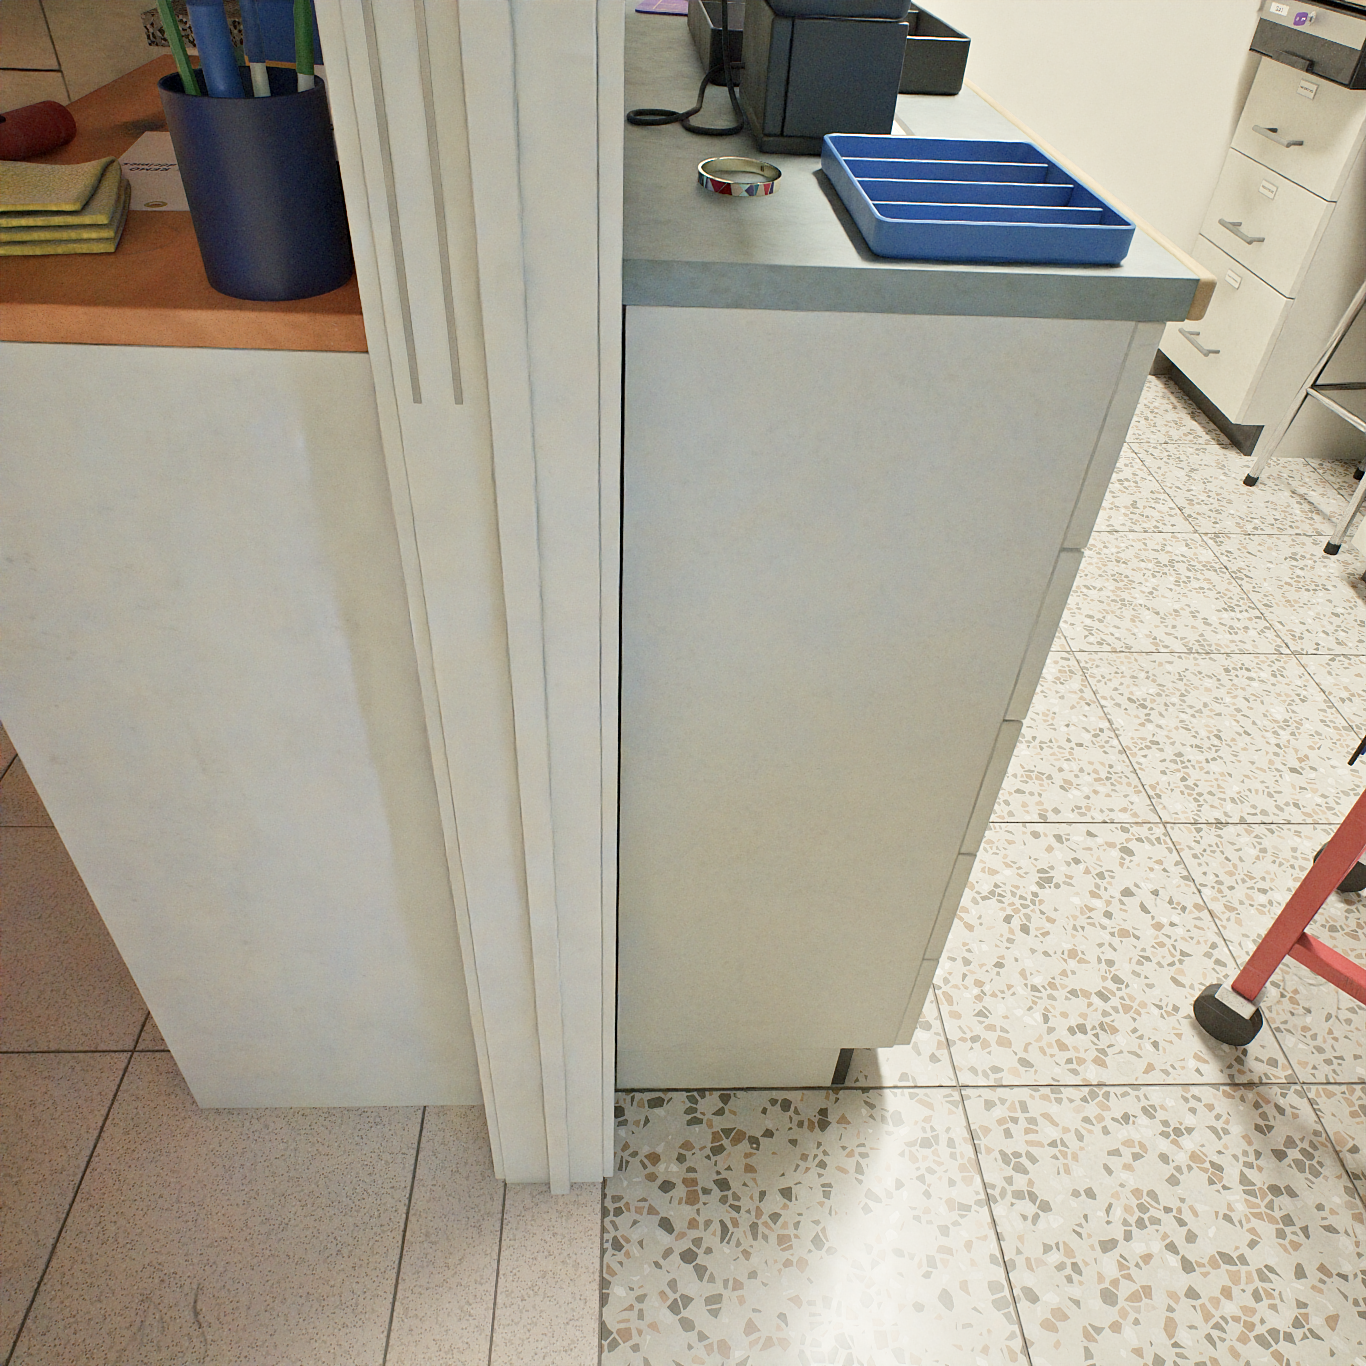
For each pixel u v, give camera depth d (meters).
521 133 0.433
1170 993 1.273
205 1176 1.054
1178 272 0.589
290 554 0.662
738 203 0.655
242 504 0.637
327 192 0.561
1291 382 2.284
